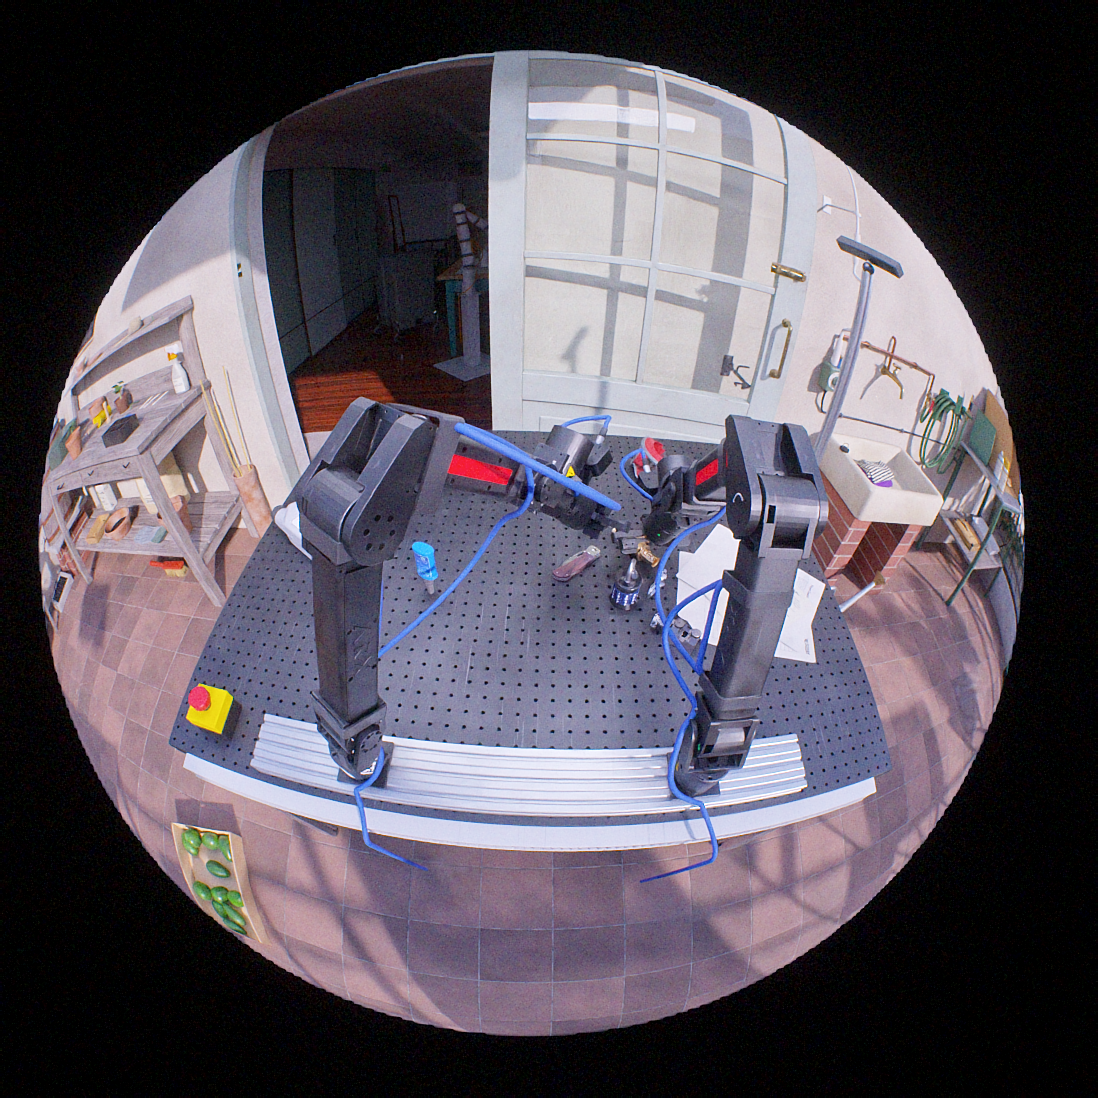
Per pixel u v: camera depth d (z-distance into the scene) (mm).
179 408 1252
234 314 1262
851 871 838
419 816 503
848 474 1414
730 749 429
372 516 311
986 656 1351
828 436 756
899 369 1254
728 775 512
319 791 509
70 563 1589
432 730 595
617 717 617
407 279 3677
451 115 2986
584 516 649
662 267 1085
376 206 4784
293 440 1875
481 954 807
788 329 1074
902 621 1621
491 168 935
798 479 356
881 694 1358
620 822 500
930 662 1427
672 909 901
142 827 783
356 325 4637
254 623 711
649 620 747
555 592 790
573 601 776
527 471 475
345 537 305
